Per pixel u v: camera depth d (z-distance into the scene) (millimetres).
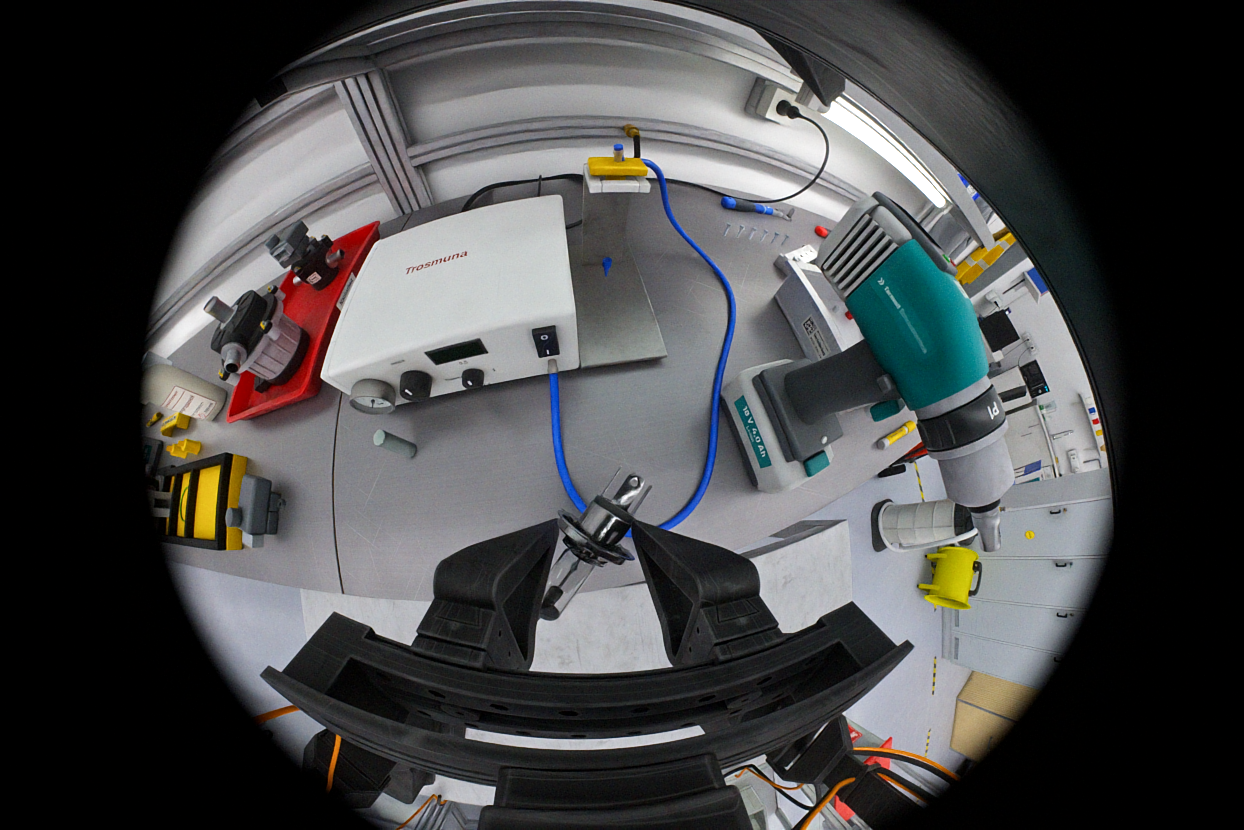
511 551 74
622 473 245
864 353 127
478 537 204
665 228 383
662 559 88
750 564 66
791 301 328
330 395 213
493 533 208
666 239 371
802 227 497
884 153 216
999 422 54
